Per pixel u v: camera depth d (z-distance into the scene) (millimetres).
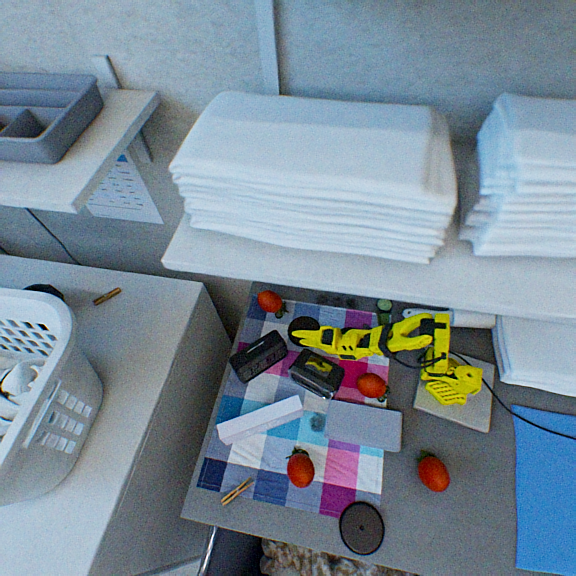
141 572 808
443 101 552
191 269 485
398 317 925
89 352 840
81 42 583
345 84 560
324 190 402
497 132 408
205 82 601
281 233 477
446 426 773
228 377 855
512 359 797
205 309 977
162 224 954
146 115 595
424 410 783
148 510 801
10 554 628
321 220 432
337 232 440
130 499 716
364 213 417
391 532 673
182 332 860
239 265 471
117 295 927
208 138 450
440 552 653
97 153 522
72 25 563
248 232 489
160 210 907
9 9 559
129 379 799
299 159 418
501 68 500
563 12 435
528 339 819
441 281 444
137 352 835
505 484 708
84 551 626
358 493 710
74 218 1008
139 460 731
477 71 509
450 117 571
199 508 707
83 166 506
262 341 818
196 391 993
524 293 430
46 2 541
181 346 862
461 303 431
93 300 908
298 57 540
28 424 516
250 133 451
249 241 493
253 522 691
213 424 796
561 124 392
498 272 448
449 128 586
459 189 533
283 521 690
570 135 381
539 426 755
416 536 668
